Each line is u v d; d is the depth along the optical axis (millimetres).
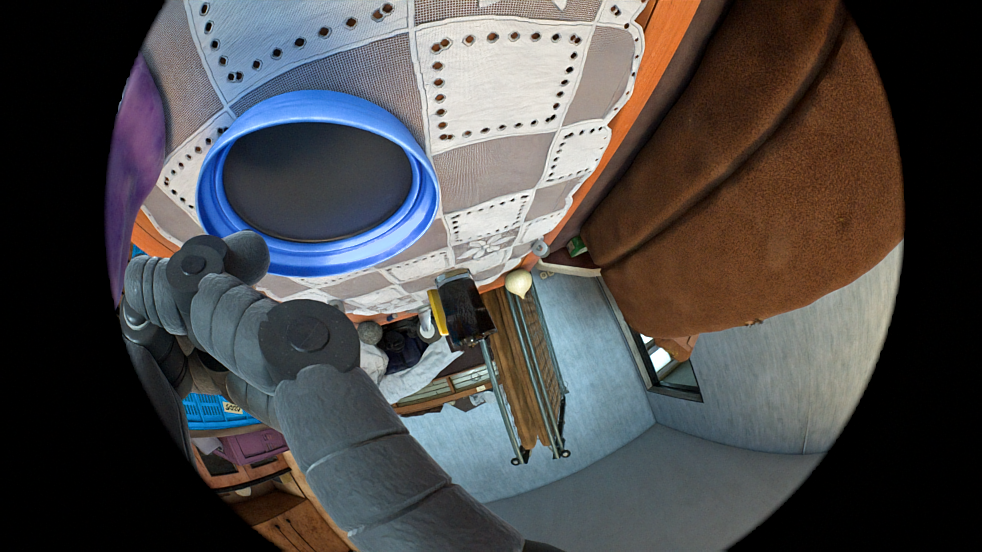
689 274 509
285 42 62
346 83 102
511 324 1129
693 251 485
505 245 441
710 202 405
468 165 209
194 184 72
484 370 1808
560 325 2410
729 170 350
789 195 226
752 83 232
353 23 77
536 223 393
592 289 2589
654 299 673
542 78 151
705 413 1131
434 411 1650
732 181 341
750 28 183
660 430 1664
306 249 184
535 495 1407
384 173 165
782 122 213
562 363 2231
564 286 2597
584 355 2268
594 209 937
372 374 940
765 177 265
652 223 593
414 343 1513
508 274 650
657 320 695
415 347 1507
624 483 1121
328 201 157
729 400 909
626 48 145
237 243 57
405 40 98
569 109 190
